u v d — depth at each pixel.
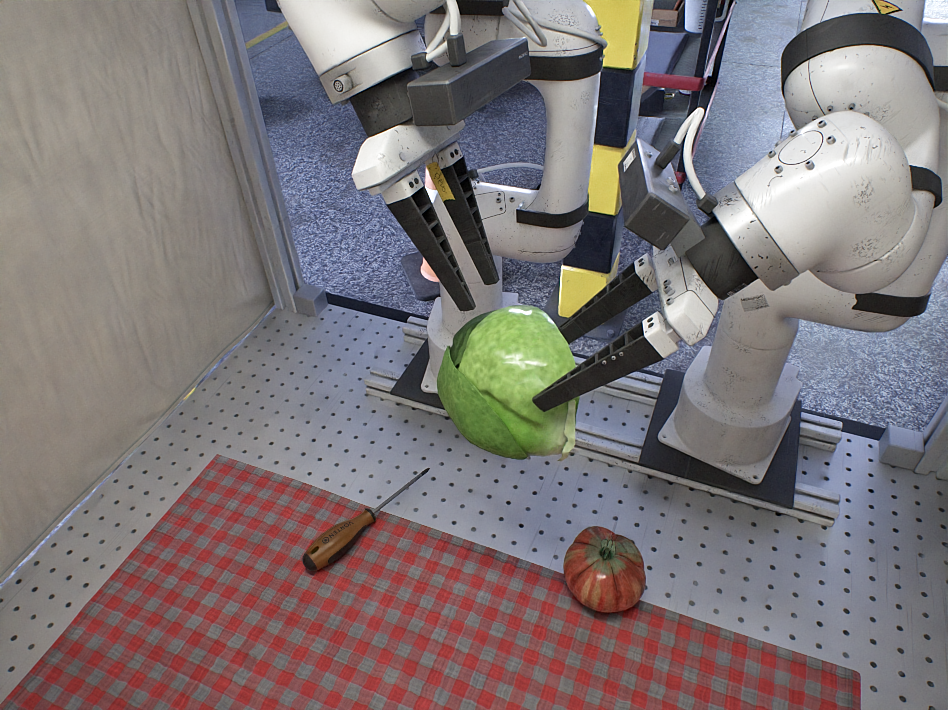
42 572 0.786
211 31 0.831
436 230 0.512
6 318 0.706
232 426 0.943
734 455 0.802
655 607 0.732
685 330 0.439
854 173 0.398
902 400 1.902
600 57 0.644
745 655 0.691
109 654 0.712
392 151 0.467
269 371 1.023
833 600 0.733
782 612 0.724
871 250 0.430
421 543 0.798
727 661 0.688
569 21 0.616
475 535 0.805
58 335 0.768
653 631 0.712
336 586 0.761
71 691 0.685
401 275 2.409
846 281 0.455
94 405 0.838
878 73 0.438
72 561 0.795
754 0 4.616
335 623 0.729
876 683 0.669
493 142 3.158
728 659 0.689
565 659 0.694
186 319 0.957
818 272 0.465
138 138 0.809
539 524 0.813
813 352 2.056
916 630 0.706
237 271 1.028
